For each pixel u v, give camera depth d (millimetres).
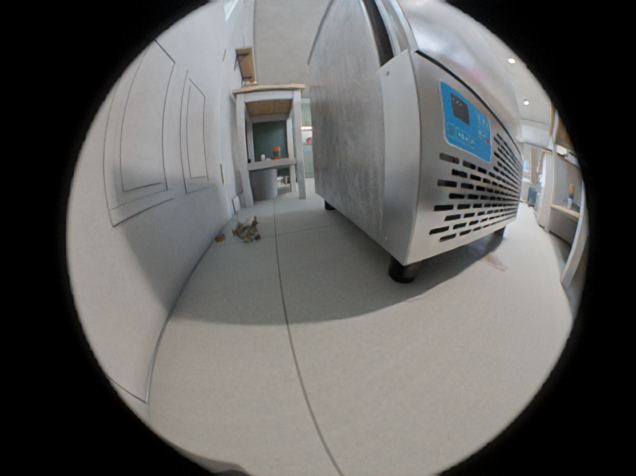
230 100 646
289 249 415
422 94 99
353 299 246
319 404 100
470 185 272
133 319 79
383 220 223
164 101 123
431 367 118
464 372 92
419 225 164
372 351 158
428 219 165
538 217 506
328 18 143
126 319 64
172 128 197
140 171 124
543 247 241
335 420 82
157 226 190
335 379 128
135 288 105
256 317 211
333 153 397
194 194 363
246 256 386
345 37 146
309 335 187
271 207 908
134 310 88
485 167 163
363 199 276
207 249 423
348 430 70
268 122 1217
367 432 64
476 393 56
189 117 260
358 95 201
